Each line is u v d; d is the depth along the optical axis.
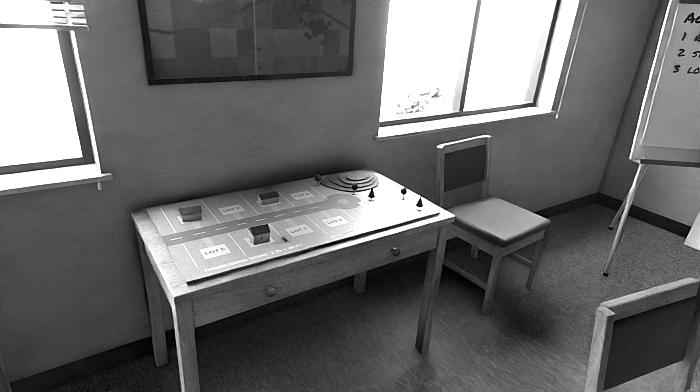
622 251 3.324
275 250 1.588
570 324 2.538
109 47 1.604
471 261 3.070
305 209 1.894
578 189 3.856
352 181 2.153
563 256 3.207
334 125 2.244
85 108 1.743
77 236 1.781
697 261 3.262
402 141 2.538
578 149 3.611
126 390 1.968
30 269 1.735
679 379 1.547
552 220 3.721
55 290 1.813
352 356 2.213
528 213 2.668
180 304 1.392
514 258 2.843
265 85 1.968
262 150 2.077
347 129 2.297
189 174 1.931
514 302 2.686
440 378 2.122
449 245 3.145
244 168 2.061
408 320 2.479
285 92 2.032
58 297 1.830
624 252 3.313
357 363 2.174
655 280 3.002
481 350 2.306
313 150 2.231
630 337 1.351
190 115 1.841
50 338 1.875
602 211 3.941
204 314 1.461
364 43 2.164
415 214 1.912
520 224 2.531
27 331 1.816
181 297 1.361
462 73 2.807
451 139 2.755
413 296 2.677
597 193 4.064
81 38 1.552
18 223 1.656
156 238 1.640
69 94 1.707
